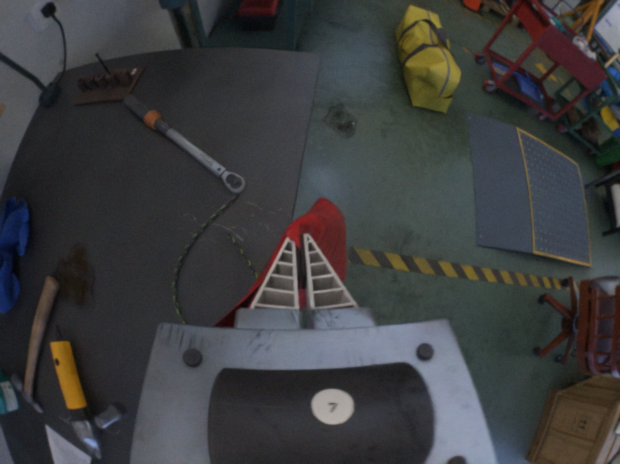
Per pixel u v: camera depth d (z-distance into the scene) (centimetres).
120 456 27.8
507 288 125.7
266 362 7.5
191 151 37.5
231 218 37.7
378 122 139.9
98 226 36.0
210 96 41.7
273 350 7.9
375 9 166.7
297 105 42.1
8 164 35.9
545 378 114.9
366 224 127.6
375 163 134.4
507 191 133.4
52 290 31.3
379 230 127.4
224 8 137.3
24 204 34.7
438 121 143.9
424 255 126.3
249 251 36.9
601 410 57.8
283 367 7.4
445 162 138.0
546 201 132.3
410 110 143.7
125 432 29.3
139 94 41.4
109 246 35.5
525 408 110.3
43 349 30.3
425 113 144.3
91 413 29.2
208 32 131.0
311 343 8.2
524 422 108.0
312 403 5.2
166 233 36.6
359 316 10.5
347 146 135.3
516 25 189.1
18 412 25.0
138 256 35.6
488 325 120.9
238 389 5.5
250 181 38.9
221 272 36.1
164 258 35.9
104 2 45.9
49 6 24.0
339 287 12.3
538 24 82.9
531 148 140.2
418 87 132.9
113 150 38.8
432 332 8.6
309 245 14.9
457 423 5.8
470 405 6.2
